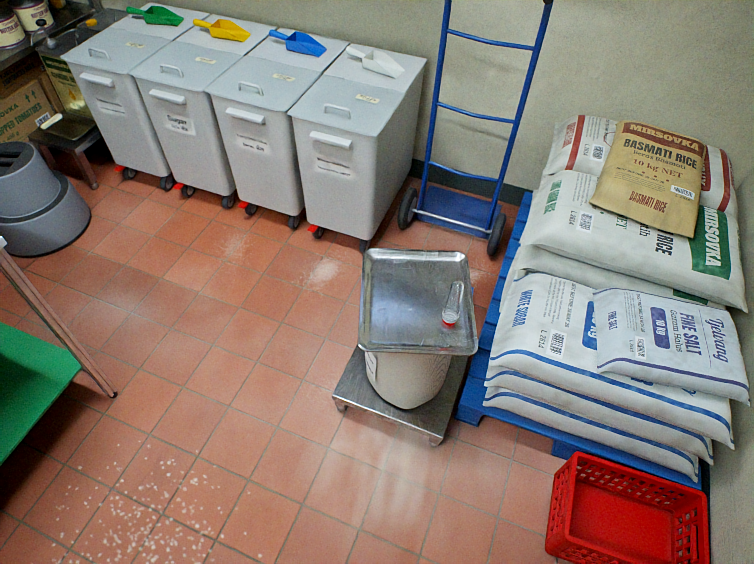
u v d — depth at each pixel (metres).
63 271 2.172
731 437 1.341
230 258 2.248
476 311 2.098
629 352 1.305
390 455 1.698
